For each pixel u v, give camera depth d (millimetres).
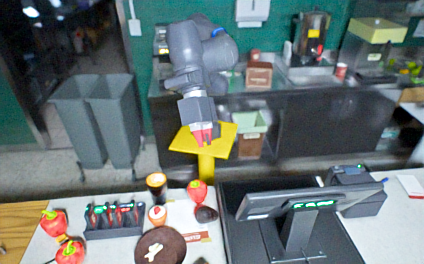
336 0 2350
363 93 2230
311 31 2105
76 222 1061
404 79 2276
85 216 937
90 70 4749
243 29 2407
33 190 2458
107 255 949
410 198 1157
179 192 1187
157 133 2235
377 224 1052
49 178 2582
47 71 3803
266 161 2672
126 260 934
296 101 2203
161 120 2165
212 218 1025
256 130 2382
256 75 2099
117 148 2359
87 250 965
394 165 2706
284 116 2280
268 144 2753
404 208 1115
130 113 2373
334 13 2414
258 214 800
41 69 3725
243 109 2191
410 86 2238
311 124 2362
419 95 2439
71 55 4818
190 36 648
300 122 2335
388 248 970
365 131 2482
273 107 2212
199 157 1692
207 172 1740
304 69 2257
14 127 2725
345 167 1136
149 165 2730
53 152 2900
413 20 2534
